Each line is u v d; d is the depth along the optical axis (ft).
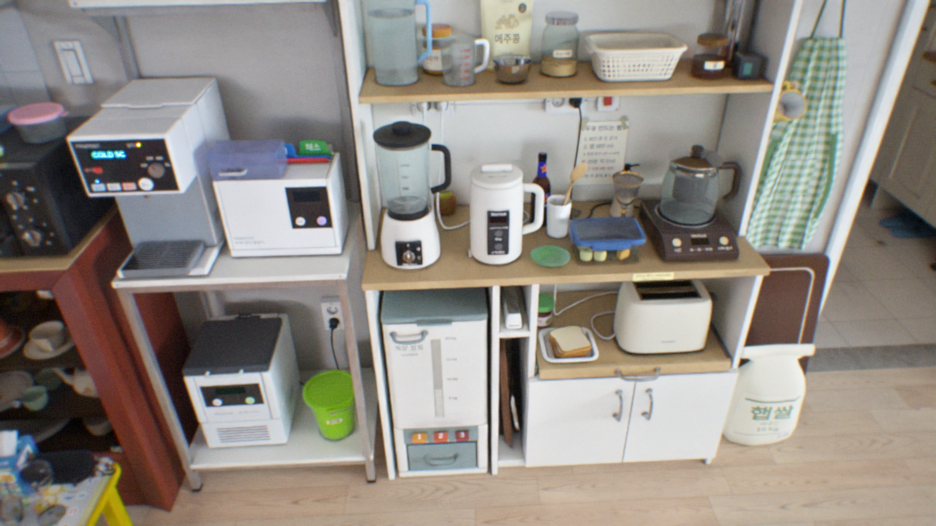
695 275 5.748
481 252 5.791
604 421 6.709
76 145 4.854
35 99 6.074
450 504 6.854
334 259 5.779
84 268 5.390
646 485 7.025
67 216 5.202
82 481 5.890
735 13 5.600
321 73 6.102
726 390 6.553
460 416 6.671
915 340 8.999
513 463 7.080
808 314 7.611
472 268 5.805
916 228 11.485
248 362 6.395
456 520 6.691
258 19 5.813
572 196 6.836
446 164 5.482
